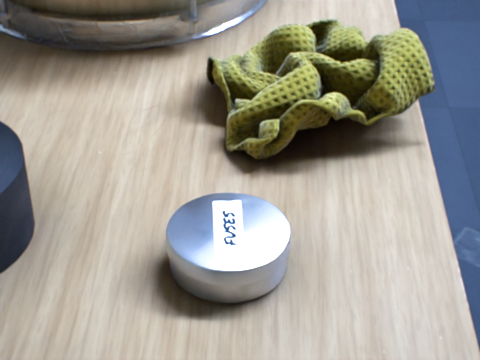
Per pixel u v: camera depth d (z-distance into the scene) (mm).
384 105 585
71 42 707
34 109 637
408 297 489
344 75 602
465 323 474
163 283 496
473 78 2473
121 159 589
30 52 703
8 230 494
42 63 689
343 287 495
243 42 719
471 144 2216
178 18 706
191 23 690
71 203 552
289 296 489
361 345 460
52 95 652
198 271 471
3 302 483
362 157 594
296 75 588
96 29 697
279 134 575
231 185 568
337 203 554
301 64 594
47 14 695
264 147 581
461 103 2368
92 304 482
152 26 702
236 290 476
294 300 486
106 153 594
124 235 528
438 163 2150
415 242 526
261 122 596
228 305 483
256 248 480
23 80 668
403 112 638
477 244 1915
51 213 544
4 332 465
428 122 2293
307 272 504
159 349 457
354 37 658
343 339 464
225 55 702
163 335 465
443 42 2638
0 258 495
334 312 479
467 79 2468
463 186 2078
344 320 475
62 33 704
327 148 602
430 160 592
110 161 587
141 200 555
